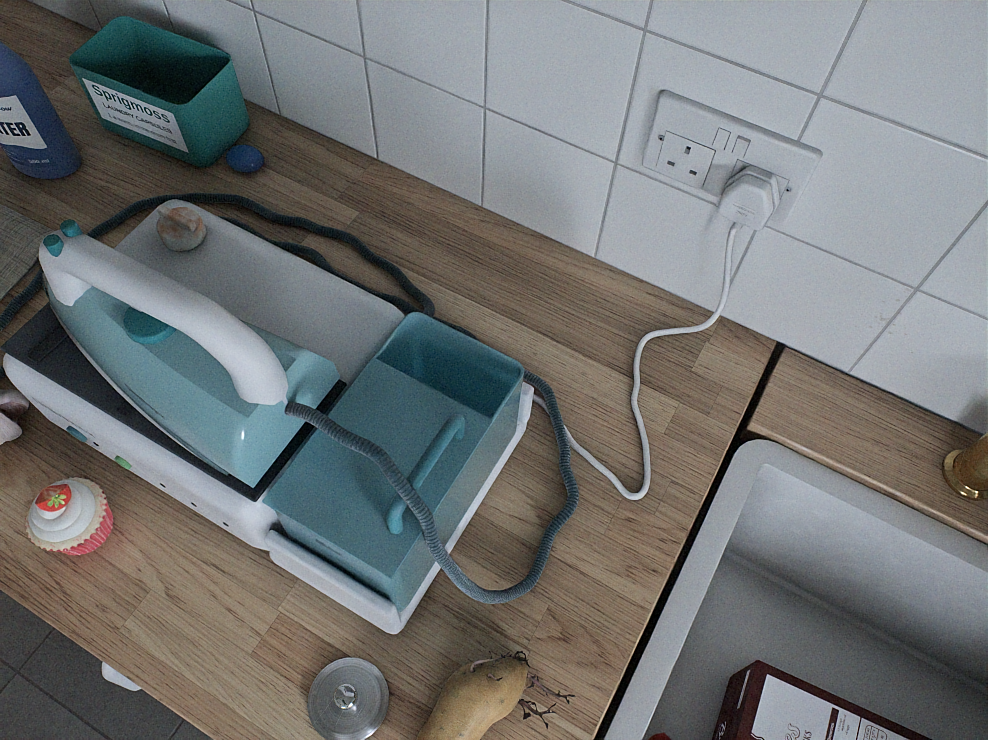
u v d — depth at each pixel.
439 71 0.816
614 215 0.845
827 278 0.760
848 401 0.827
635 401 0.814
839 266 0.741
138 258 0.744
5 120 0.875
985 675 0.894
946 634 0.870
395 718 0.662
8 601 1.592
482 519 0.753
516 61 0.753
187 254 0.747
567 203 0.868
